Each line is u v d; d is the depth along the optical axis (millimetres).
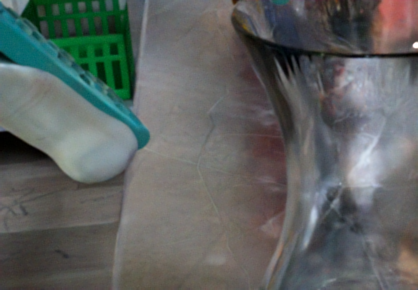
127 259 261
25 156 2363
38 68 121
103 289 1761
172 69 412
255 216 281
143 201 294
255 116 355
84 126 129
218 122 352
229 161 318
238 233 272
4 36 116
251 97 374
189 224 278
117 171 137
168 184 305
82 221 2019
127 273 254
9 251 1917
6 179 2241
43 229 1997
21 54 119
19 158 2354
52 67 122
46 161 2326
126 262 260
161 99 378
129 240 271
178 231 275
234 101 371
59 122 126
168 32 465
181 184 304
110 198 2115
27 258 1886
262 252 261
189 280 249
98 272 1819
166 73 407
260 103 367
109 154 133
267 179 304
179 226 278
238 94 378
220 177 307
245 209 285
